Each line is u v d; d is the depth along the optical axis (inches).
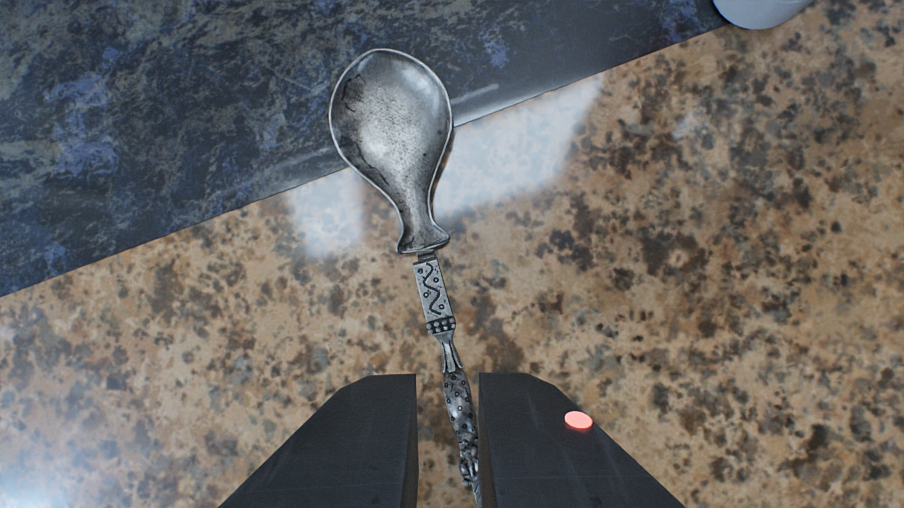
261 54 5.78
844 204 5.35
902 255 5.30
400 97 5.54
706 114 5.48
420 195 5.53
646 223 5.47
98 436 5.73
